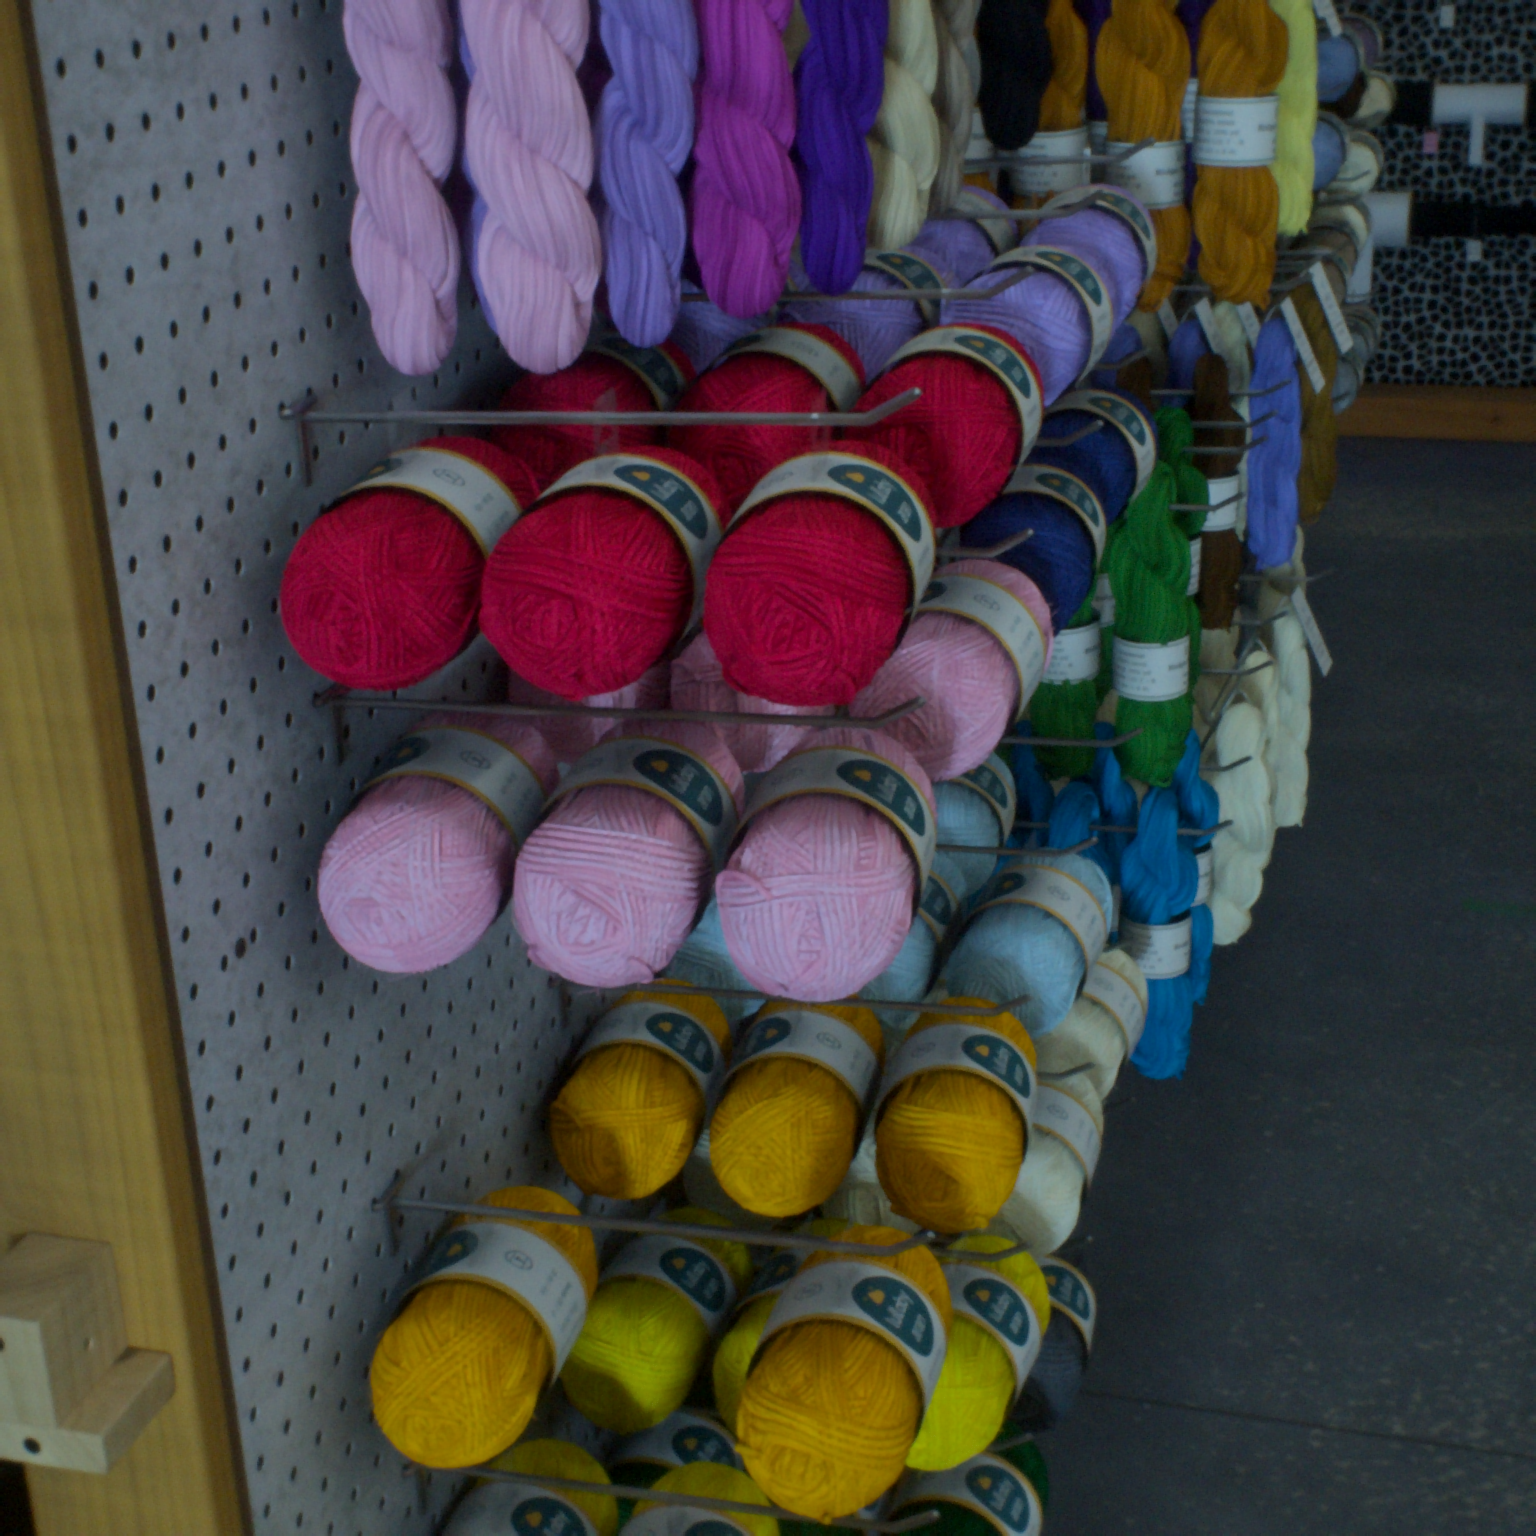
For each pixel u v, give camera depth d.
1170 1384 2.490
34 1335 0.961
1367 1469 2.360
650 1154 1.319
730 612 0.929
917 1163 1.271
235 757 1.010
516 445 1.177
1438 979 3.254
